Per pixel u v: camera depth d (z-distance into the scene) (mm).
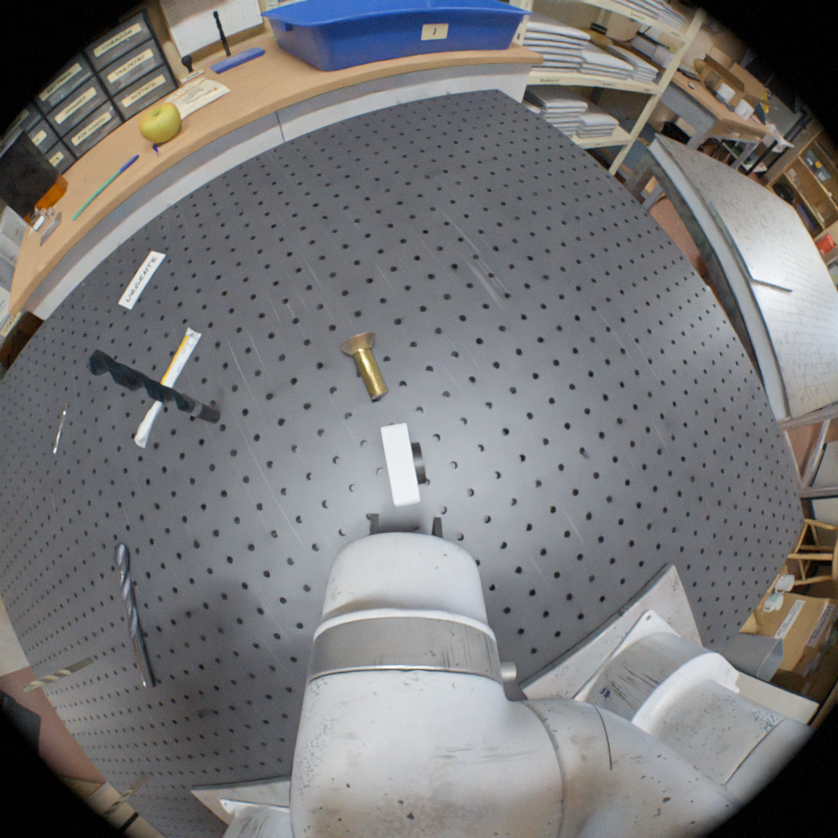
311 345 287
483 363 288
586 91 1027
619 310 305
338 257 304
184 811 167
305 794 53
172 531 252
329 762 62
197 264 302
